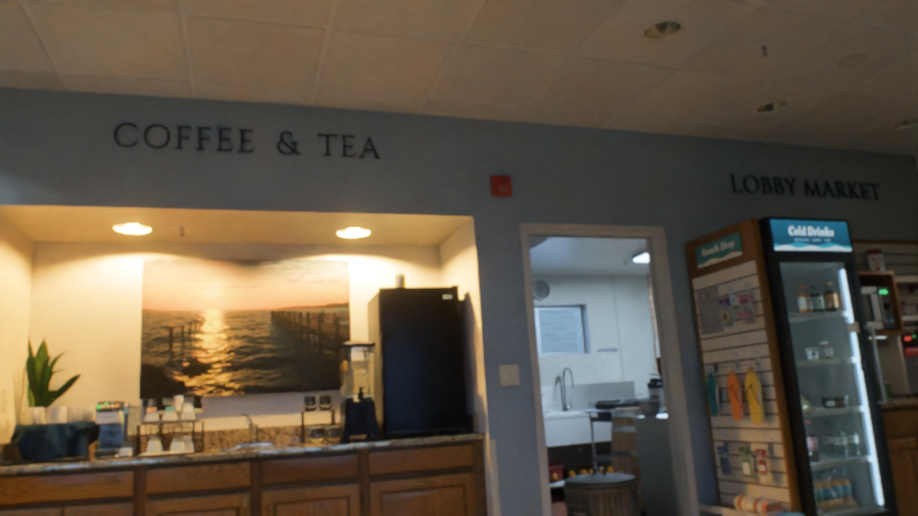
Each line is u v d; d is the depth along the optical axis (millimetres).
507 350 3711
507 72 3421
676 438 3983
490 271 3783
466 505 3526
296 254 4166
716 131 4393
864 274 4107
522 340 3752
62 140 3226
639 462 4630
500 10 2862
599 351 7919
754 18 3035
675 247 4214
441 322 3805
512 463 3578
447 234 4194
